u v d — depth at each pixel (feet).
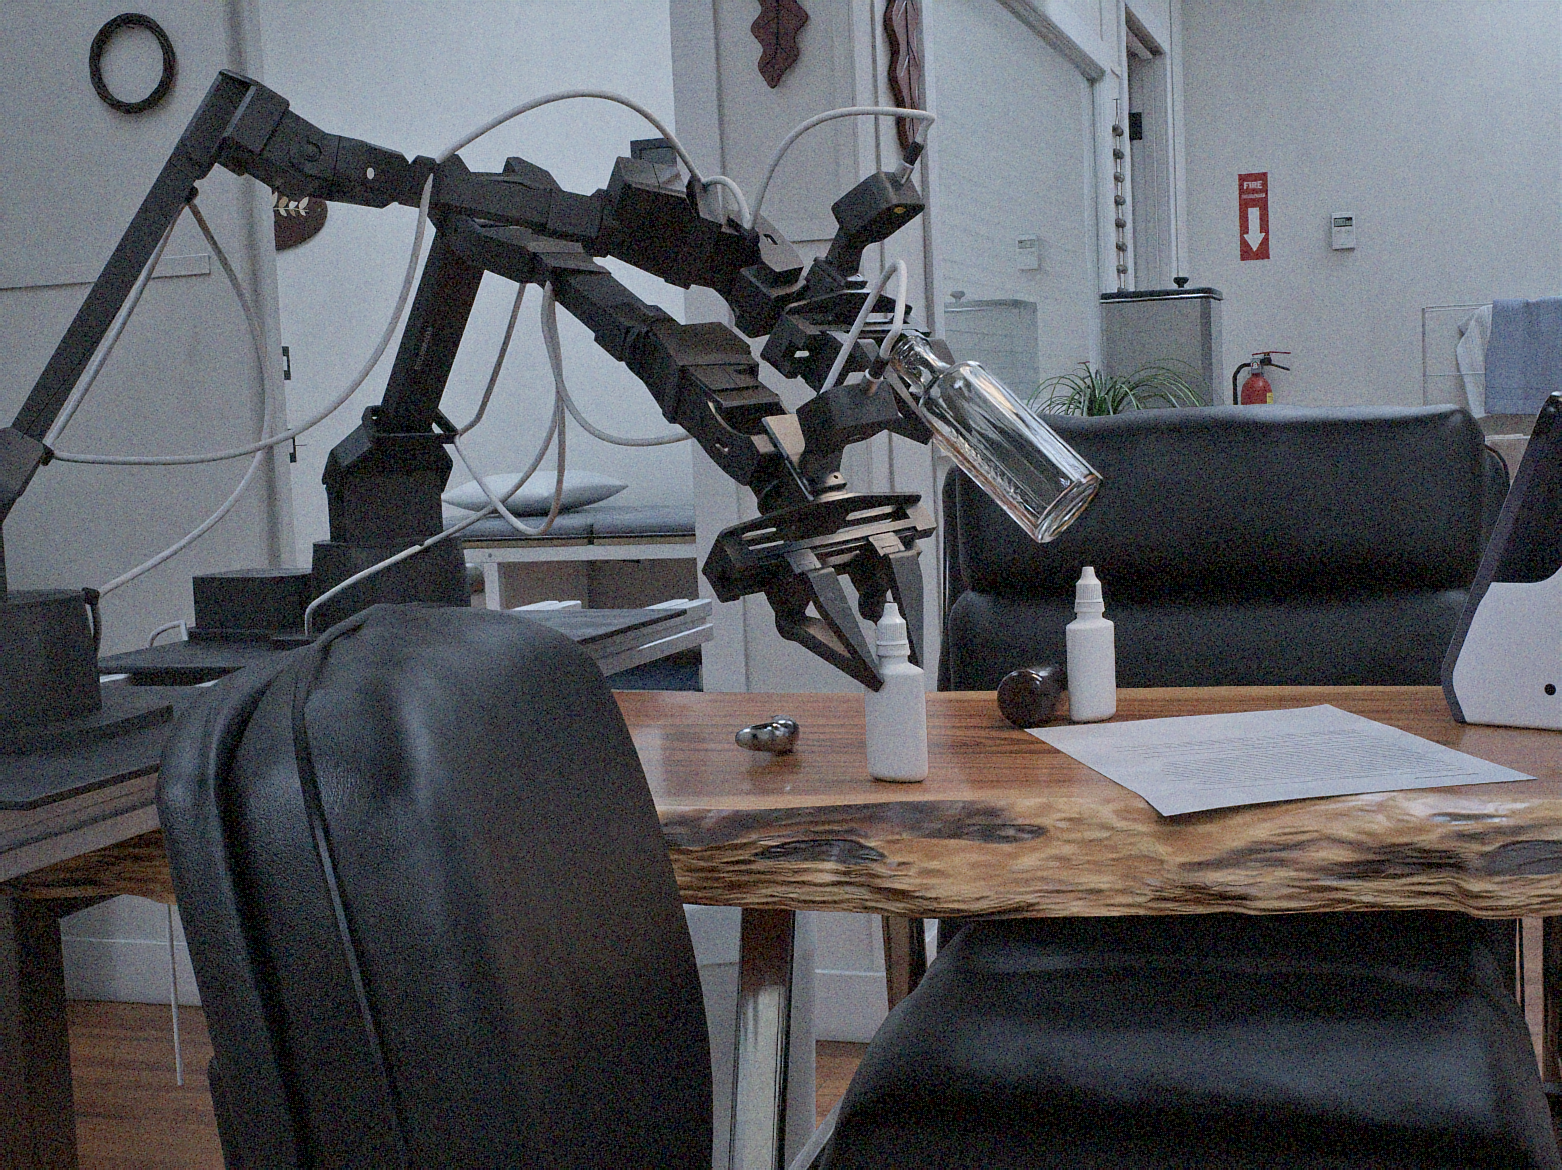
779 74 9.825
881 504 4.069
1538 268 22.078
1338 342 22.792
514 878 2.303
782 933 4.978
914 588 3.954
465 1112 1.974
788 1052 4.937
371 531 5.444
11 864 3.378
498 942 2.058
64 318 11.264
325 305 20.568
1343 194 22.618
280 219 20.561
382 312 20.380
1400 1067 4.610
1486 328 22.042
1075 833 3.566
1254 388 22.712
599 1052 2.514
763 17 9.821
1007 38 14.520
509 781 2.449
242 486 4.479
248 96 4.025
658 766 4.178
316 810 2.022
